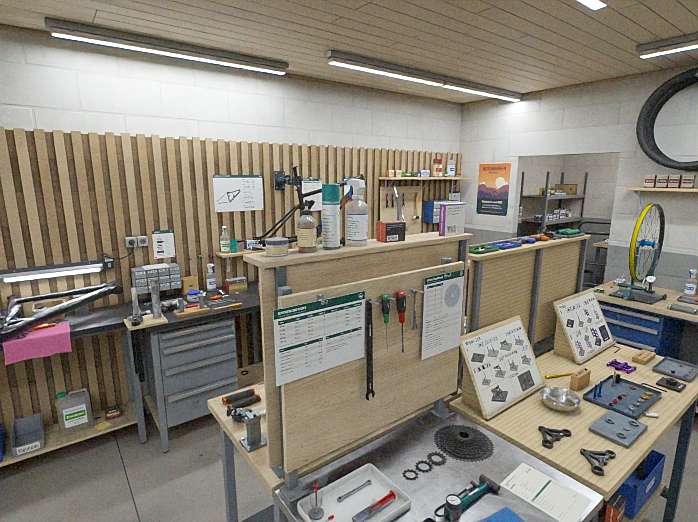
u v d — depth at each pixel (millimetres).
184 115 3043
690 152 3244
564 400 1680
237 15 2228
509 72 3428
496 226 4732
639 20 2282
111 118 2766
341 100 3860
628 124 3558
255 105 3361
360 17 2250
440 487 1224
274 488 1231
